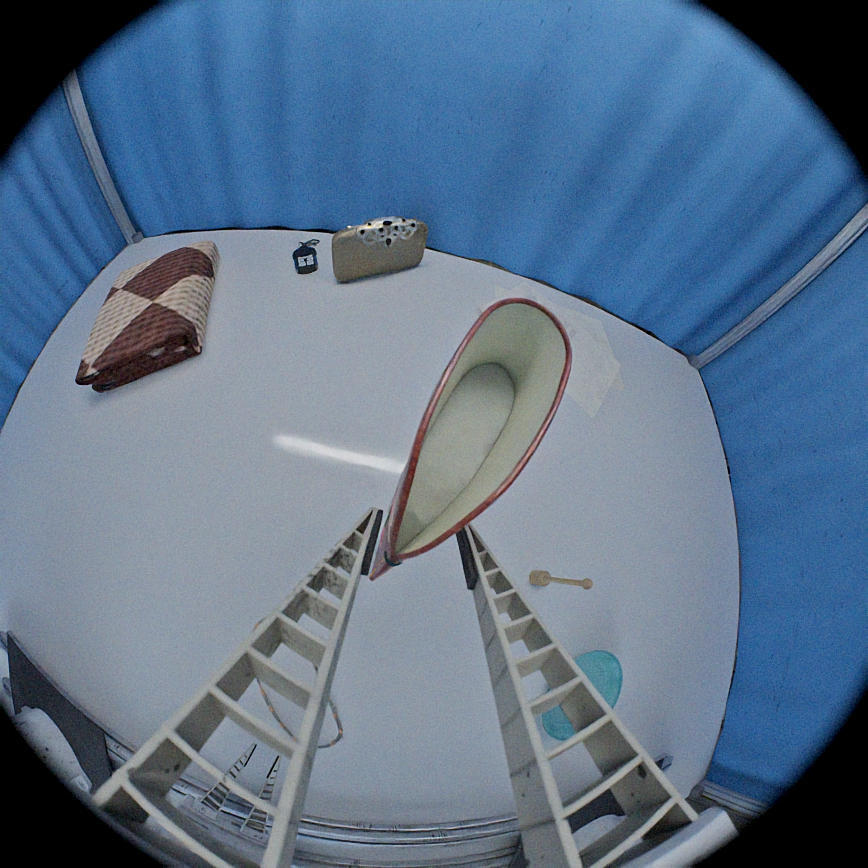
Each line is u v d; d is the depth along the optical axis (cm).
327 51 17.4
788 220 18.0
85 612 16.1
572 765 20.4
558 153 31.9
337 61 19.4
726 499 46.4
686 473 45.8
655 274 47.7
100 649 14.9
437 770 19.5
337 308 43.9
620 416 47.0
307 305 43.1
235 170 36.0
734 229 28.7
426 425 6.7
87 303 34.1
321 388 37.5
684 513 41.6
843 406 18.3
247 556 27.2
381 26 13.8
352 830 12.0
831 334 19.9
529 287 57.0
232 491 29.6
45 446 21.7
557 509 37.0
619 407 47.9
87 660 12.9
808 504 25.5
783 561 28.3
